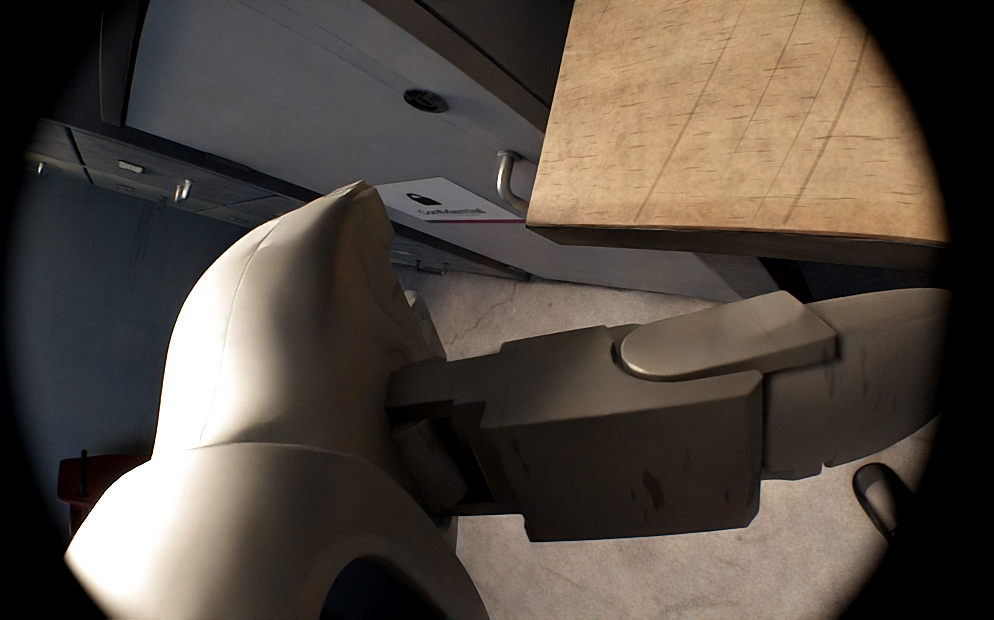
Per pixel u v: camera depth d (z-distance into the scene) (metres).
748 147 0.108
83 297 1.395
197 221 1.640
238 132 0.413
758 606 0.637
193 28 0.222
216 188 0.742
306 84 0.277
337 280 0.074
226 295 0.070
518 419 0.055
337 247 0.081
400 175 0.450
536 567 0.961
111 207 1.420
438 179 0.431
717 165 0.114
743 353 0.052
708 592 0.700
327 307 0.068
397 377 0.076
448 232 0.726
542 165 0.160
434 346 0.161
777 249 0.113
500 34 0.237
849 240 0.091
